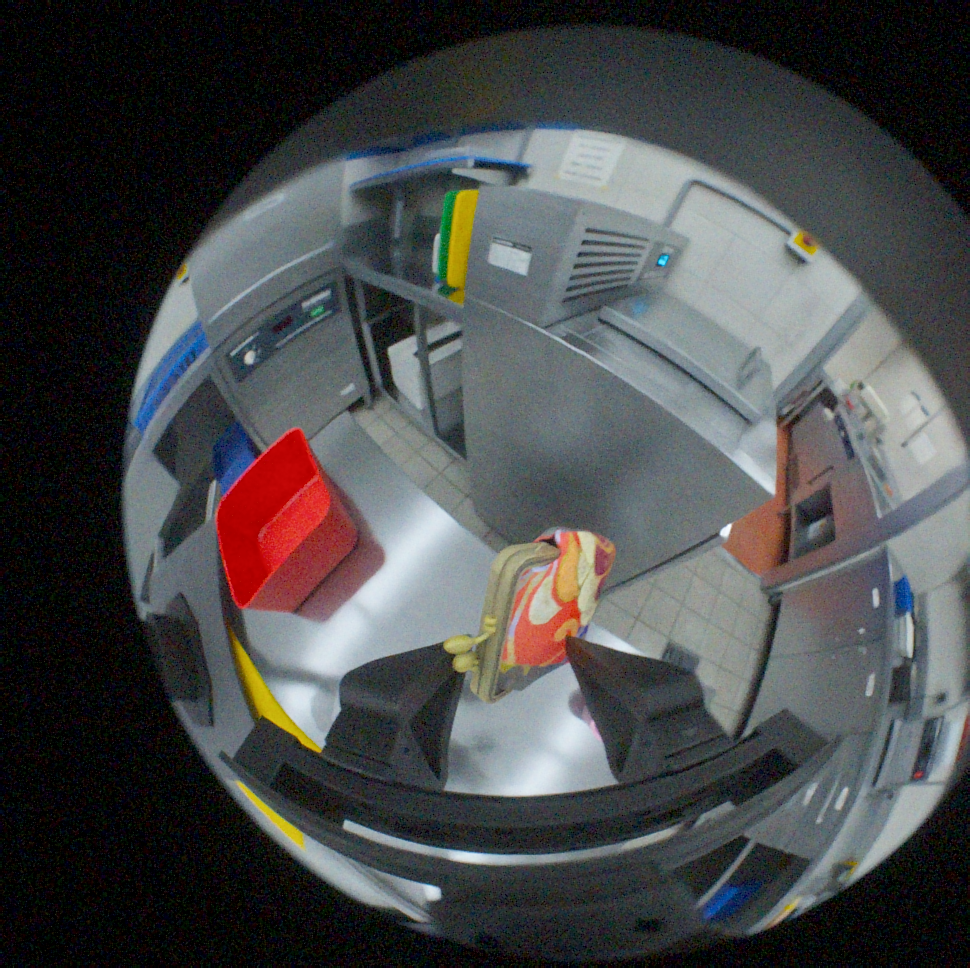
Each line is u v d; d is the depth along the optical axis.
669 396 0.378
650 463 0.449
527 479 0.698
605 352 0.384
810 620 1.030
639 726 0.057
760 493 0.367
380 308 1.311
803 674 0.844
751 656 1.266
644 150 0.356
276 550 0.182
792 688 0.842
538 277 0.302
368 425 1.209
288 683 0.120
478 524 1.191
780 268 0.484
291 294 0.390
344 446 0.282
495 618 0.094
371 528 0.255
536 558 0.105
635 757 0.056
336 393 0.934
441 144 0.380
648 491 0.498
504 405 0.538
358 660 0.183
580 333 0.393
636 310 0.452
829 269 0.388
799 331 0.586
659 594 1.302
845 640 0.746
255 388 0.454
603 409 0.421
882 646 0.535
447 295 0.530
